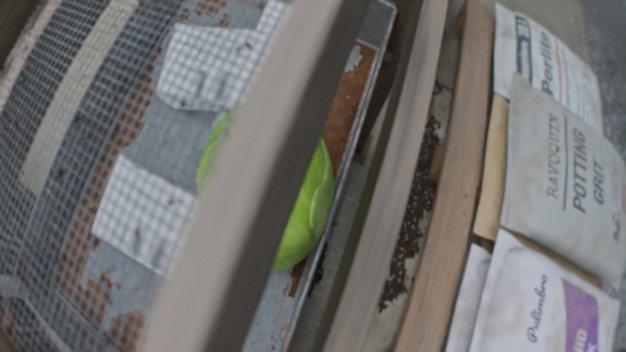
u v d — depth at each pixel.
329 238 0.865
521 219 0.601
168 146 0.465
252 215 0.070
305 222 0.306
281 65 0.079
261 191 0.071
